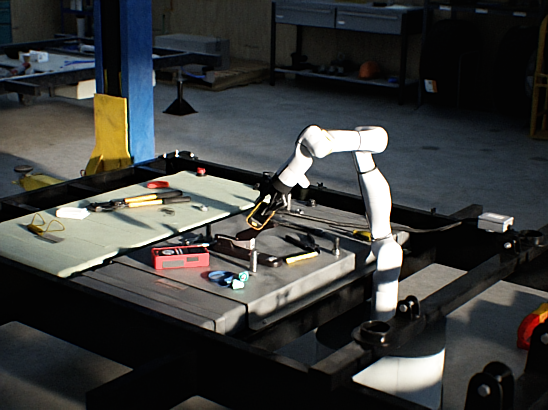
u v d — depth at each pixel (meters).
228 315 3.001
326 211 4.037
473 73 9.157
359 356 2.564
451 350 4.091
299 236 3.696
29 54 8.267
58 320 3.170
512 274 3.776
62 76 7.417
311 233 3.734
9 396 3.625
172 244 3.569
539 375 2.592
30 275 3.207
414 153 7.459
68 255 3.458
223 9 11.050
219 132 8.019
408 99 9.638
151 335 2.910
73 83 7.586
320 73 9.910
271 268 3.360
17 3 12.082
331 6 9.553
